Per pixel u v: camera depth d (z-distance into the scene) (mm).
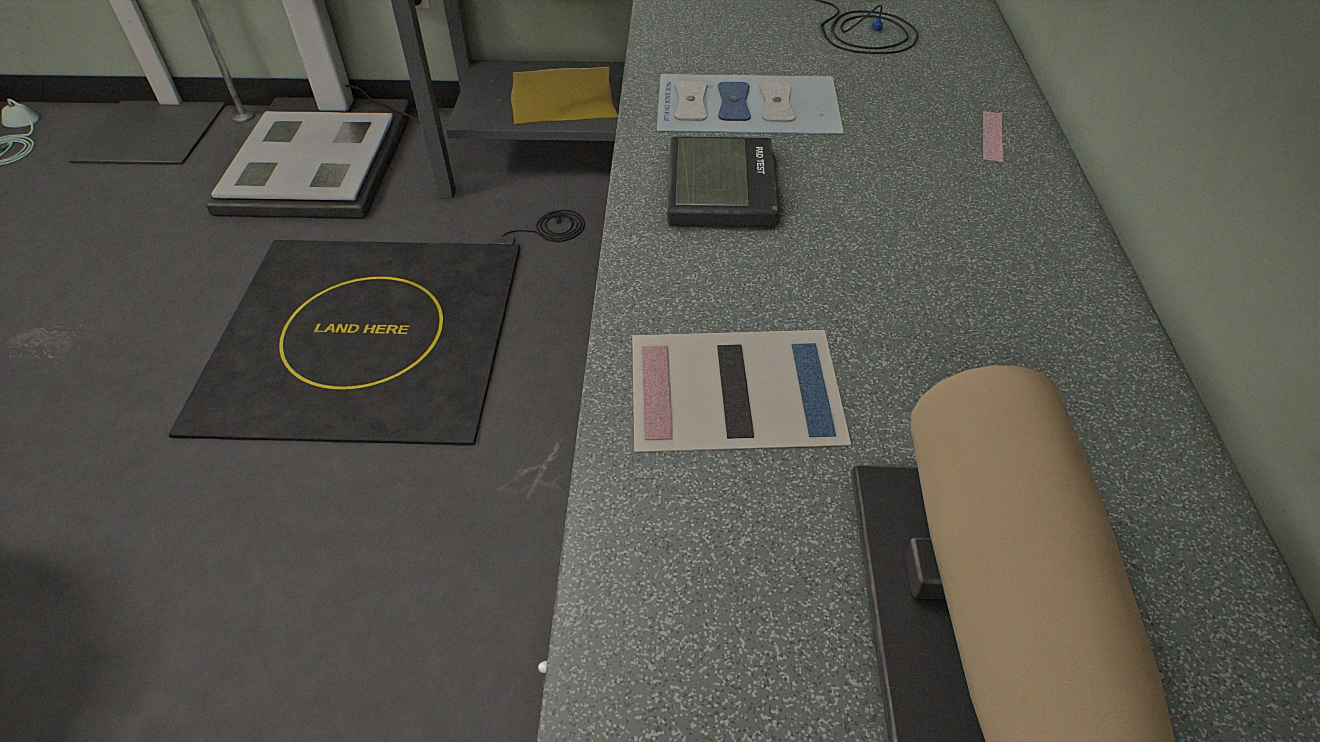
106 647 1594
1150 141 921
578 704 622
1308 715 615
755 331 882
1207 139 819
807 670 639
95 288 2272
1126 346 866
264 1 2633
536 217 2474
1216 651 648
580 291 2258
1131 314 897
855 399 819
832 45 1299
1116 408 811
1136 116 951
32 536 1757
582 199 2532
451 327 2152
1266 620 665
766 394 822
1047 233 990
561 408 1984
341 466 1874
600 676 636
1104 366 847
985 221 1005
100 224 2459
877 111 1171
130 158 2666
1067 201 1031
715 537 717
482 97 2563
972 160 1090
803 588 684
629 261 958
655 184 1058
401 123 2758
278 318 2176
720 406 812
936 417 638
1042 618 506
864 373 842
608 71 2664
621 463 769
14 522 1780
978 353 860
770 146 1072
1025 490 559
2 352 2113
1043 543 533
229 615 1637
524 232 2427
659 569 696
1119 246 973
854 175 1069
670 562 701
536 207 2506
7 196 2552
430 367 2059
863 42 1305
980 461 587
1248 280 755
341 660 1575
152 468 1872
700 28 1338
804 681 633
